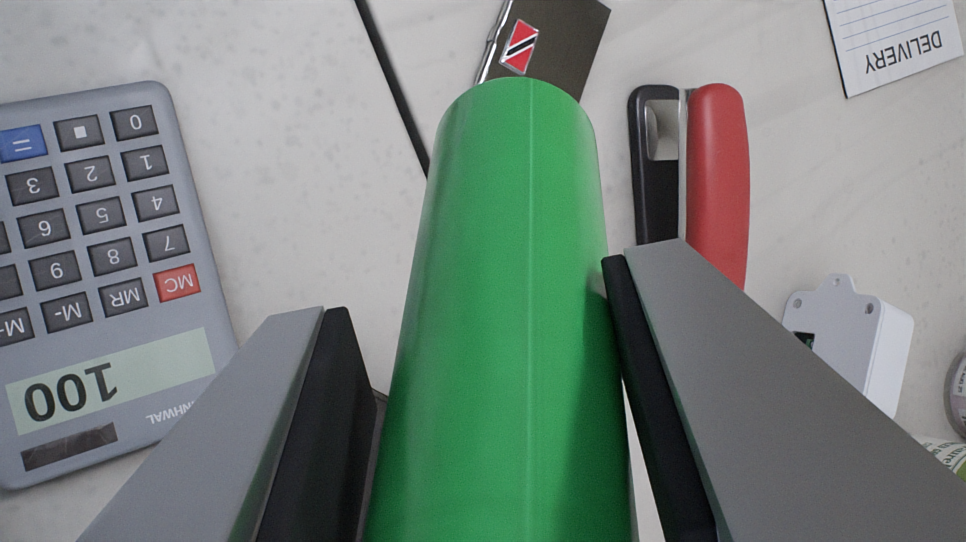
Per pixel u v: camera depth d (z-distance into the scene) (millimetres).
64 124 375
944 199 662
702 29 558
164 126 395
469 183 86
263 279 427
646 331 65
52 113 375
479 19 485
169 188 392
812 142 600
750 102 575
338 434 68
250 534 53
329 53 445
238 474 56
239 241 422
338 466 67
